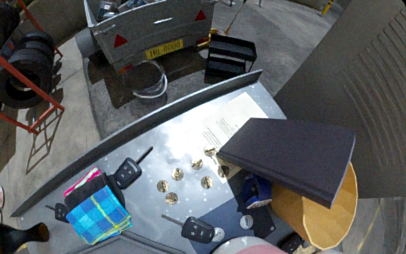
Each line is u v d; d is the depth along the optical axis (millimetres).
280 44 1346
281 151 165
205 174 265
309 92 311
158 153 273
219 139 277
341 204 158
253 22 1441
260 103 295
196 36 977
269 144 189
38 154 1058
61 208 238
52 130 1104
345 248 847
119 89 1170
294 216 150
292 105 402
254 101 295
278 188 222
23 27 710
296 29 1503
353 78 159
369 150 184
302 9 1891
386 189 140
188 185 262
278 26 1466
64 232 240
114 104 1139
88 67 1251
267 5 1673
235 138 255
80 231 203
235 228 245
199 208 254
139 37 769
